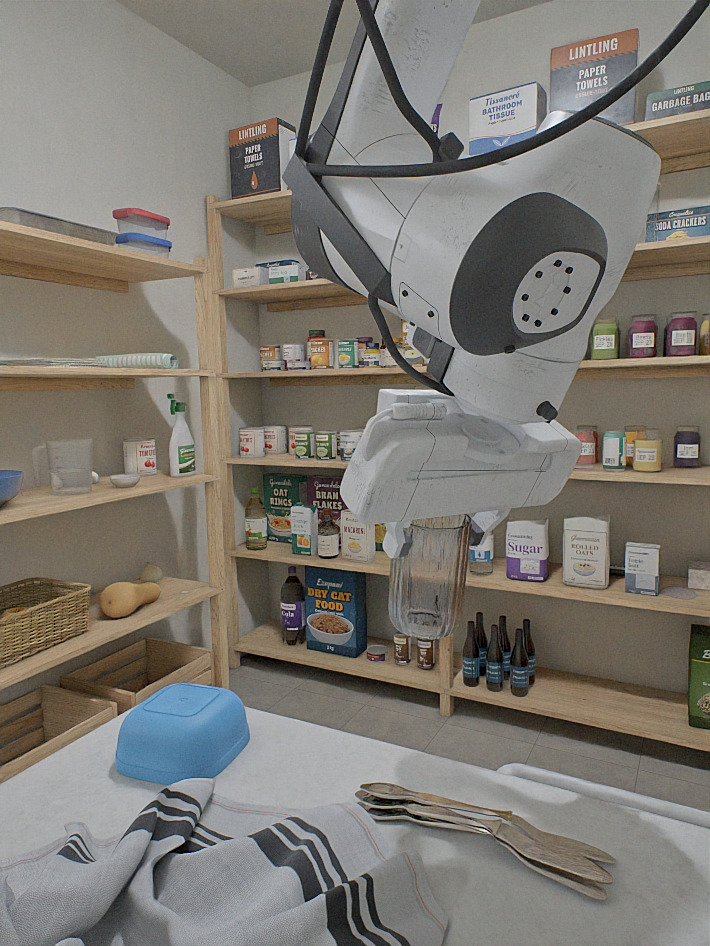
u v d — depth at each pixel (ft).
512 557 7.323
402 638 8.270
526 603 8.260
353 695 8.268
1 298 6.162
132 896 1.290
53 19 6.569
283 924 1.208
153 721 1.803
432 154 1.186
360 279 1.232
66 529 6.861
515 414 1.464
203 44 8.105
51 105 6.565
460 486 1.640
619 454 6.678
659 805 1.732
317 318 9.167
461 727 7.463
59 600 5.694
